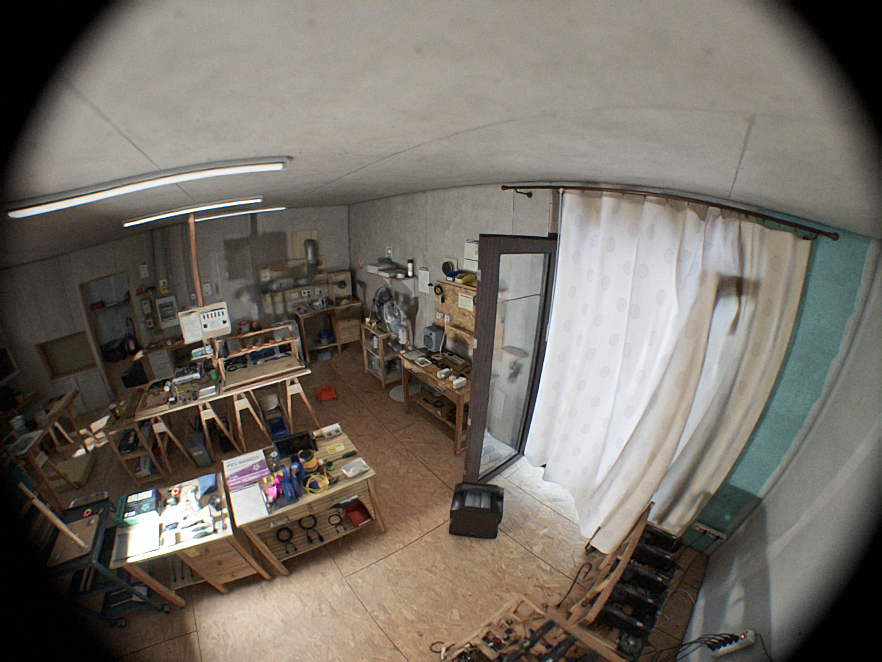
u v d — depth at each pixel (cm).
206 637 65.6
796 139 24.7
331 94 56.1
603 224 147.0
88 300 306.7
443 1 24.2
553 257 200.5
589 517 151.2
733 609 54.1
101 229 123.0
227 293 369.9
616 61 33.1
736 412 102.9
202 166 83.6
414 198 322.5
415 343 385.3
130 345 393.6
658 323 133.0
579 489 192.0
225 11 15.6
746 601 50.1
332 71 44.0
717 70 21.9
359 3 22.9
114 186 55.2
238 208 285.3
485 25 30.4
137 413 148.5
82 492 102.4
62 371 170.8
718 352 101.6
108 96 17.8
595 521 142.1
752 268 87.3
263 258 396.9
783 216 75.4
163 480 169.3
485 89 58.1
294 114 64.3
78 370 190.9
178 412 273.6
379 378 394.7
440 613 125.0
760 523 81.0
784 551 48.1
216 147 71.5
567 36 29.7
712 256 88.3
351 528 169.5
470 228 267.4
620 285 156.9
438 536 187.7
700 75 25.7
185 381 216.3
